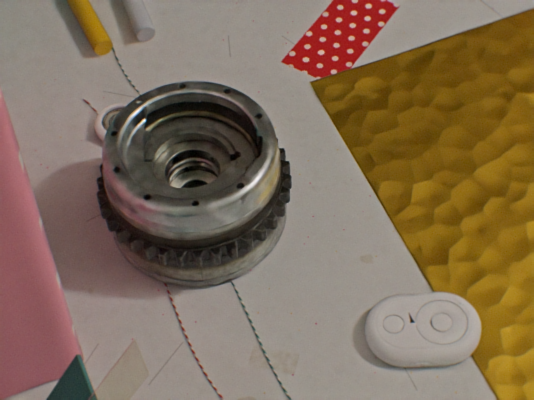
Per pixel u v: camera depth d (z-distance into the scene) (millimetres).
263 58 804
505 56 795
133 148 689
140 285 706
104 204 696
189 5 836
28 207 558
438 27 813
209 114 707
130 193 661
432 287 695
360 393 659
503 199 729
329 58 801
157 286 705
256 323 687
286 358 674
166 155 706
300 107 778
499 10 819
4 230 564
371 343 667
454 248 710
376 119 769
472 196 731
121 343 684
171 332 686
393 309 675
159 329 688
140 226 671
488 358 667
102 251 721
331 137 763
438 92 780
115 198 675
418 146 755
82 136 772
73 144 769
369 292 696
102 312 696
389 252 711
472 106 772
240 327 686
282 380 666
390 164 748
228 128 705
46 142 771
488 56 796
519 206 725
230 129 704
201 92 702
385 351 662
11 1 846
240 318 690
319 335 681
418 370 666
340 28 816
